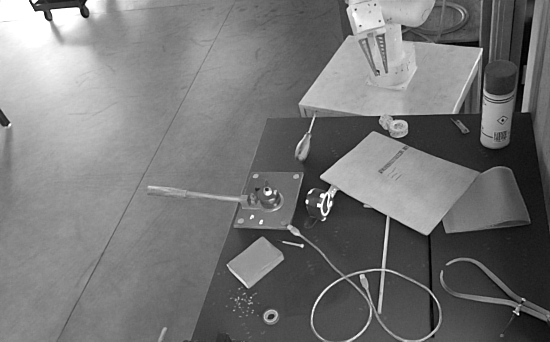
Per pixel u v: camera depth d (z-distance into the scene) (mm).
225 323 1088
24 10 4873
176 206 2680
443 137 1334
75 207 2830
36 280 2522
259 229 1245
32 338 2292
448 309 1011
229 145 2931
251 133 2965
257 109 3109
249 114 3090
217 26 3914
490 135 1250
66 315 2341
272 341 1038
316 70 3264
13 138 3418
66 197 2902
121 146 3125
